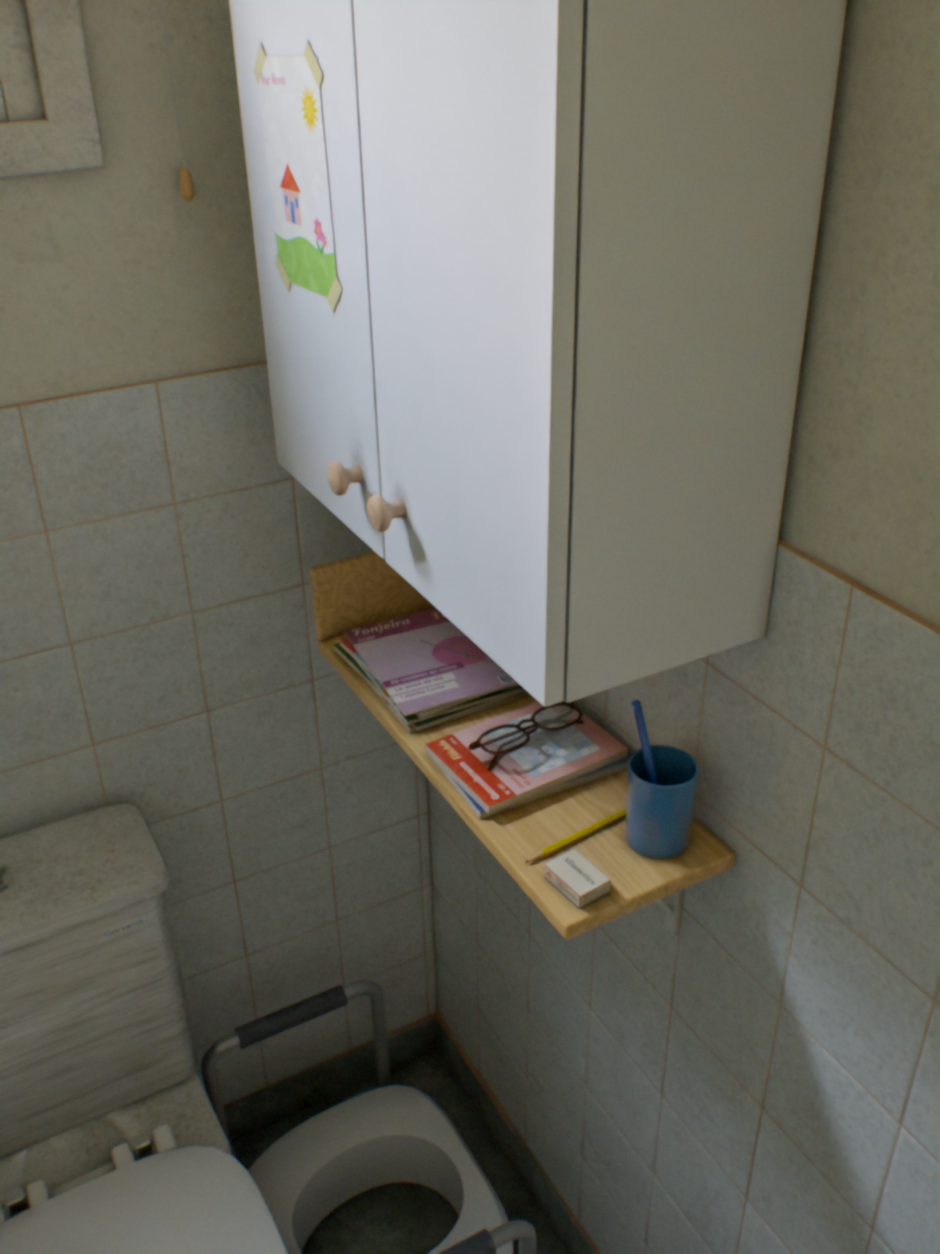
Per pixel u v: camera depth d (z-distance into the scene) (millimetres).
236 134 1253
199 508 1416
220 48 1207
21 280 1211
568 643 871
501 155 741
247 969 1794
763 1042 1148
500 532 879
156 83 1192
